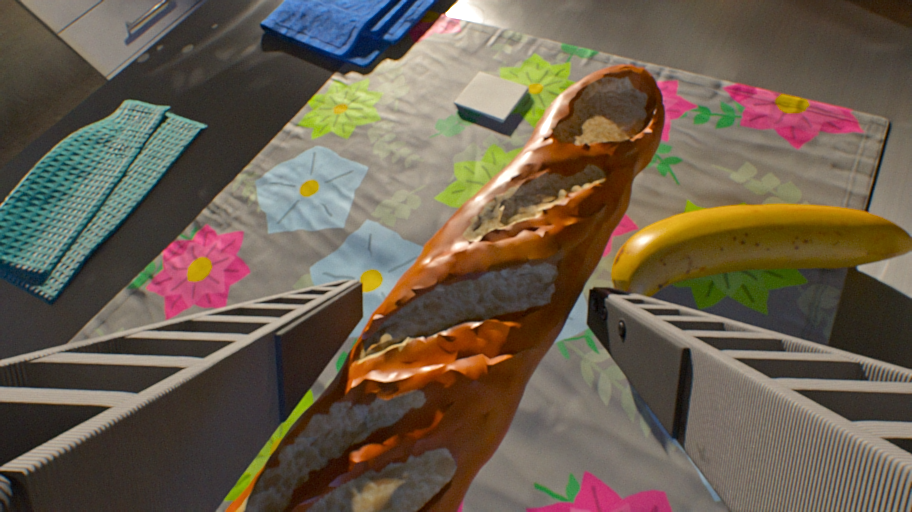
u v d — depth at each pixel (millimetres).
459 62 346
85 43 1151
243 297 272
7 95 1039
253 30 429
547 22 352
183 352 54
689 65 302
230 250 293
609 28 335
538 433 203
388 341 83
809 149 252
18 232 327
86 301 295
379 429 75
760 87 281
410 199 287
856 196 233
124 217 327
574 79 314
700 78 293
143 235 316
